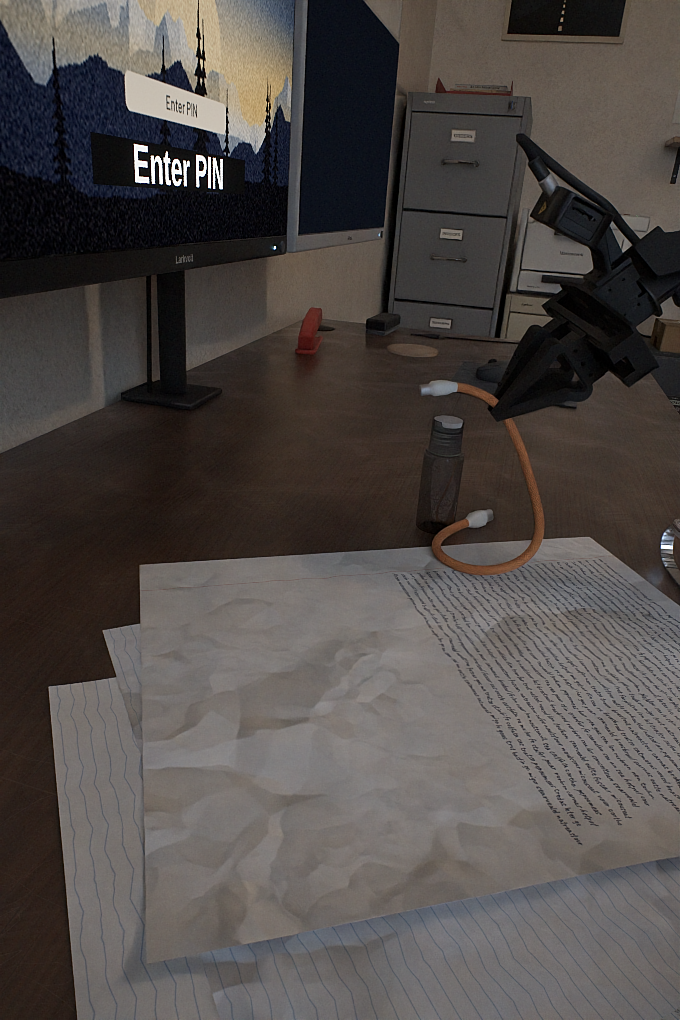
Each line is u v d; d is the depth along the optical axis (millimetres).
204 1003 248
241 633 457
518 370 583
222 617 473
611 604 522
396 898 283
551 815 335
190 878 291
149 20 487
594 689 427
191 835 311
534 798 344
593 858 308
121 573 519
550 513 680
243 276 1351
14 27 370
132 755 354
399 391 1081
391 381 1138
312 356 1275
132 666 418
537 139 2894
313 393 1034
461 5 2791
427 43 2750
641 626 497
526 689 421
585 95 2798
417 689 415
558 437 915
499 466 795
